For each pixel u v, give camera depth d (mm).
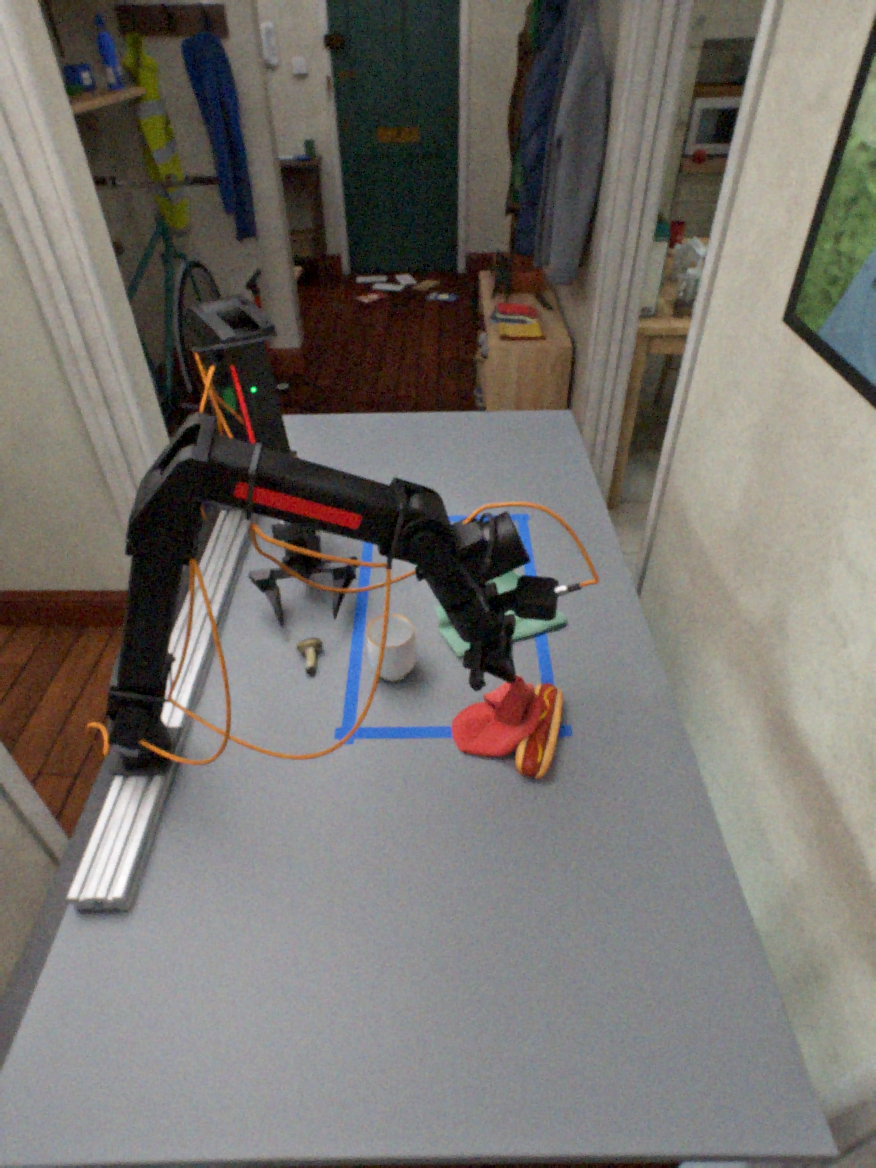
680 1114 597
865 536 772
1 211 1487
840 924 823
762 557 1026
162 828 813
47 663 2155
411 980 681
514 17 4234
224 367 1047
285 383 3726
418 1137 587
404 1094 610
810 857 890
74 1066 631
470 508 1317
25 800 1279
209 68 2857
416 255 5140
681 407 1361
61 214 1431
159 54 2918
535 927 719
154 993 676
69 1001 672
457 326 4358
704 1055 629
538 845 789
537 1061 627
